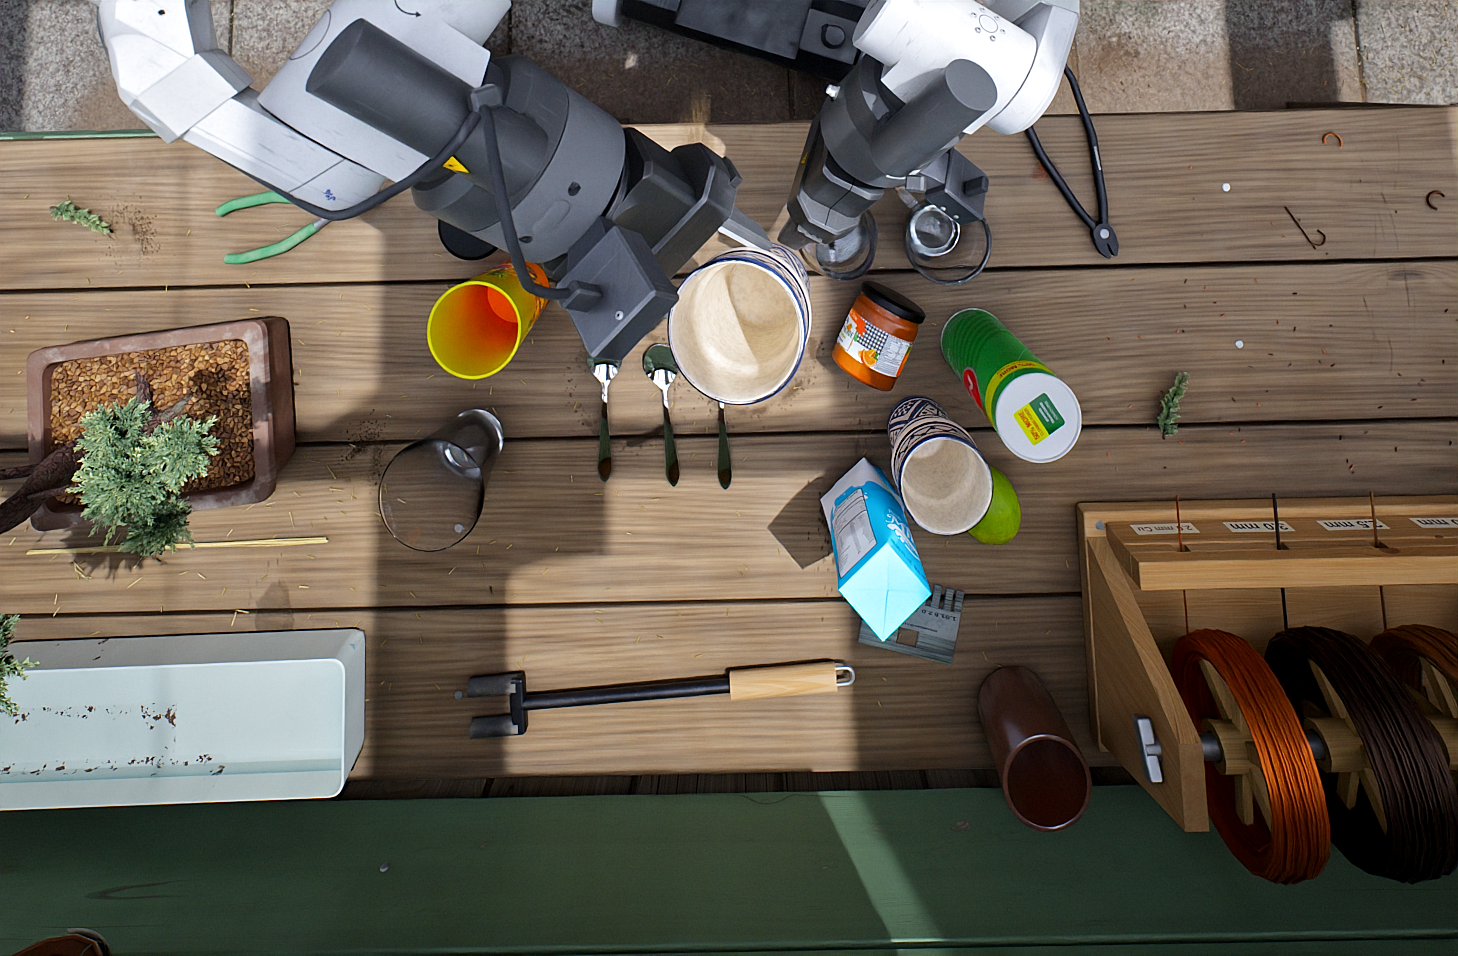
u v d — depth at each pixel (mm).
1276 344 778
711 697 747
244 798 695
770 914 624
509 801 729
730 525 764
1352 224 791
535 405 777
